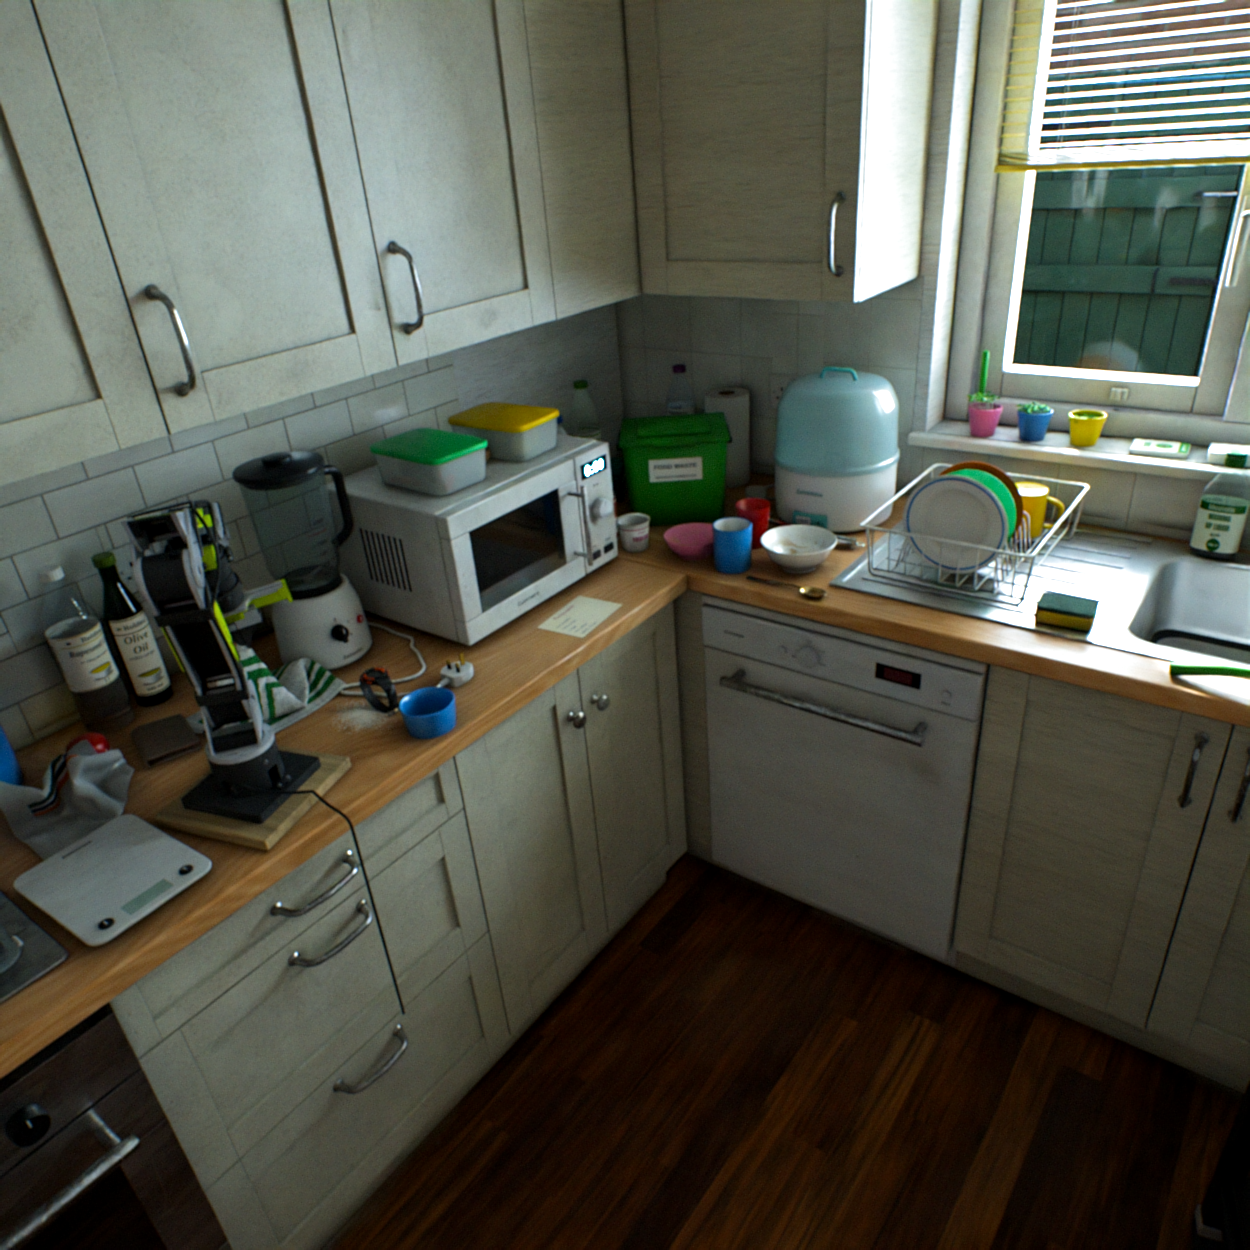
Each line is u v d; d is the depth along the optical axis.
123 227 1.194
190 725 1.577
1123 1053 1.911
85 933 1.143
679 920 2.318
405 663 1.716
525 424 1.798
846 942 2.218
